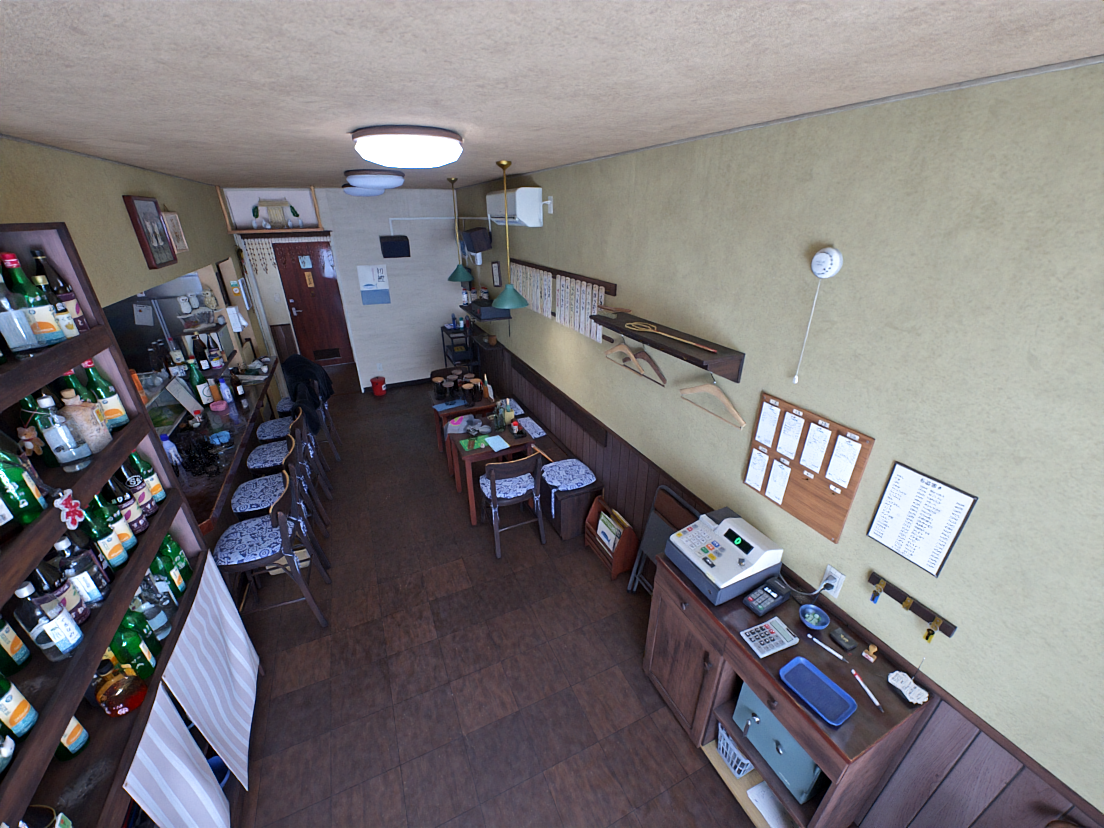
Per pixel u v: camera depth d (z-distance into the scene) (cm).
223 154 225.4
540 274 365.9
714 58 92.7
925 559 136.3
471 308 500.7
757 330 180.0
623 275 260.4
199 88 109.1
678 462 245.0
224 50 84.5
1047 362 103.7
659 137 192.0
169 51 84.1
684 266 212.0
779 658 153.2
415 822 181.1
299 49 85.0
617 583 299.7
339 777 196.0
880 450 143.7
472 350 651.4
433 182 454.4
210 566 200.7
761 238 170.2
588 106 135.0
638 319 248.0
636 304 253.8
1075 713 109.8
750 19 73.6
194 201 367.8
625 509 311.1
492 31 78.2
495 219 398.5
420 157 168.4
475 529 352.2
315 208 483.2
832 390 155.2
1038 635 114.2
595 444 335.9
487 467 295.4
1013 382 110.2
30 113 128.2
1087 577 103.7
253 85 107.8
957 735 136.9
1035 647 115.2
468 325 589.2
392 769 199.0
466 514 369.9
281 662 247.4
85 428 141.4
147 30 74.2
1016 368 109.1
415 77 104.3
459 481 392.1
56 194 182.6
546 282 357.8
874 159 129.5
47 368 121.8
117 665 145.5
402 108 134.8
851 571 161.0
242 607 256.4
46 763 95.8
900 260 128.4
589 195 278.2
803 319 160.4
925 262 122.8
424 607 282.4
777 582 177.6
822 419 159.1
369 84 109.2
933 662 139.9
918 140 118.8
